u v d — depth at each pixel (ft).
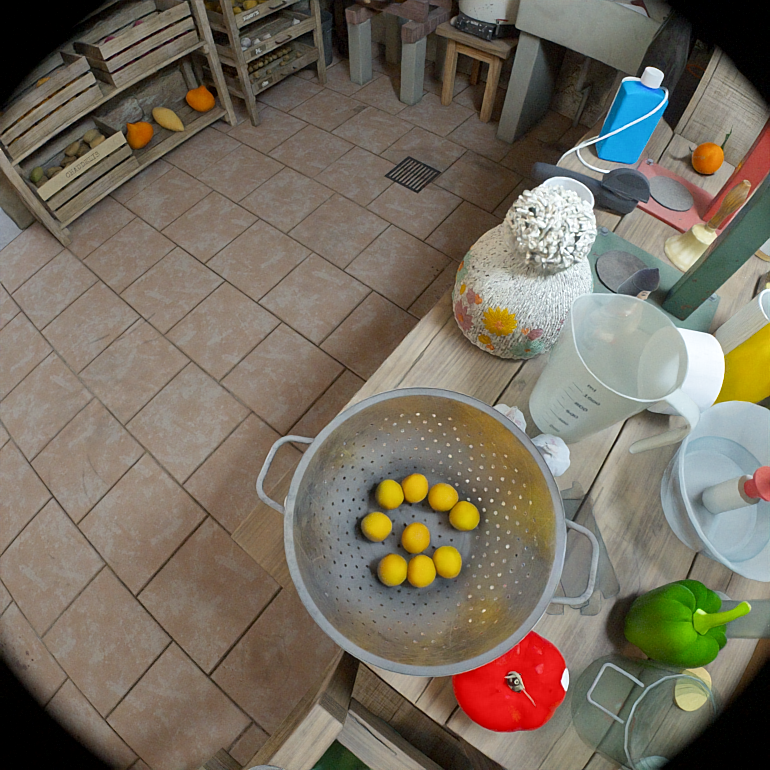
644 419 1.675
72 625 3.650
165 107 6.800
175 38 5.339
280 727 2.903
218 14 5.441
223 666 3.567
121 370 4.877
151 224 5.933
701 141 2.493
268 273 5.506
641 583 1.402
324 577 1.201
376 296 5.348
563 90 6.844
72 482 4.277
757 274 2.037
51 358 4.945
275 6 5.689
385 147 6.656
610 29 4.378
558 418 1.468
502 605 1.163
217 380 4.832
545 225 1.307
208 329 5.123
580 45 4.771
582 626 1.346
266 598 3.838
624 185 2.042
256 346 5.045
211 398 4.725
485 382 1.745
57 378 4.823
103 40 5.061
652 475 1.573
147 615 3.738
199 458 4.421
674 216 2.166
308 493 1.233
